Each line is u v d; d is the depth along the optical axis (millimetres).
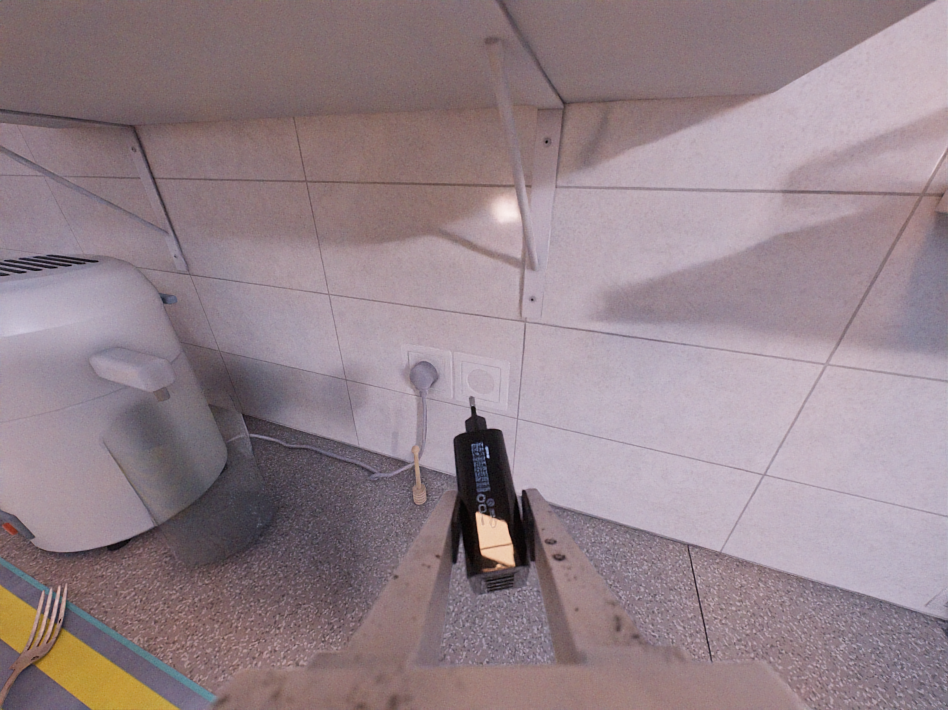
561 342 408
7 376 334
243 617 387
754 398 362
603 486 483
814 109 257
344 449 630
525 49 172
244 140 434
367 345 517
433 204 388
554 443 479
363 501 529
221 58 204
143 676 339
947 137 241
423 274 431
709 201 302
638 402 409
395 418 568
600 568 442
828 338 317
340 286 485
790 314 318
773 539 428
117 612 389
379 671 51
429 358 487
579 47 178
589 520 505
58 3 142
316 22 155
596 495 494
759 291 319
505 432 500
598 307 376
